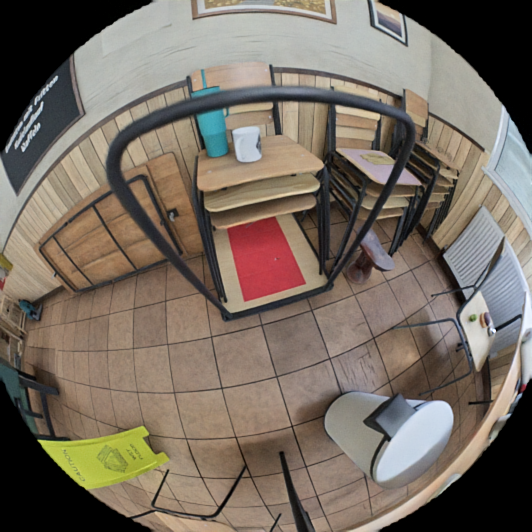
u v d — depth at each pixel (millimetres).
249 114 577
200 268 1202
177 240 1118
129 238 998
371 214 413
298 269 963
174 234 1078
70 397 533
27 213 369
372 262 834
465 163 518
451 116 396
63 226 618
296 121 773
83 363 763
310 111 725
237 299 890
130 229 957
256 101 137
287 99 140
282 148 530
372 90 574
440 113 478
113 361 820
